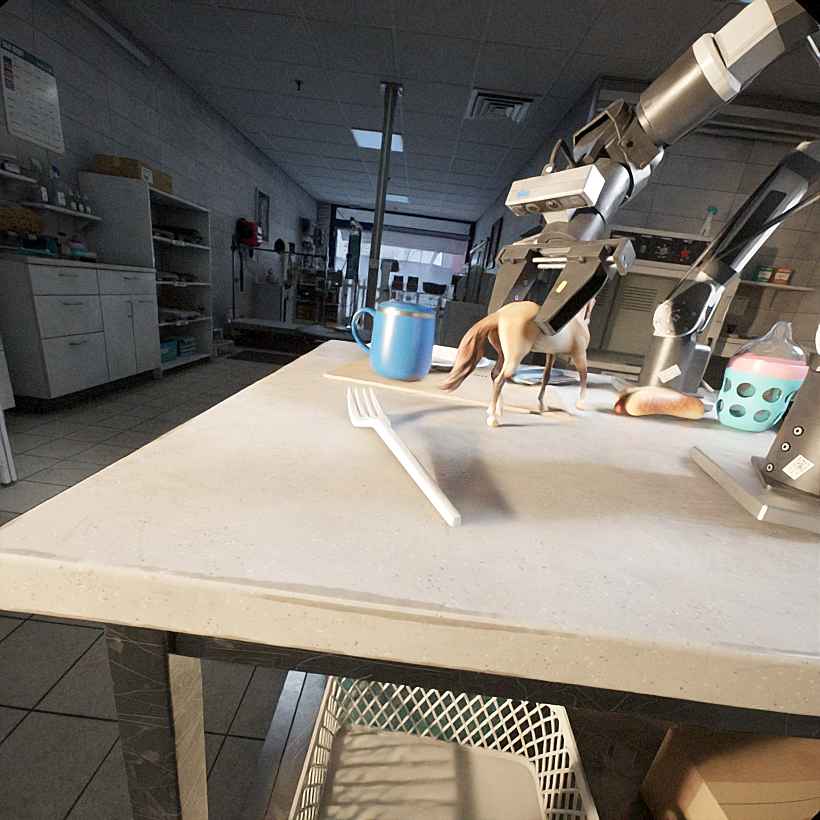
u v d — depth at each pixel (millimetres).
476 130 3994
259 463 270
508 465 321
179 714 243
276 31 2803
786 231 3089
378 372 539
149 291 2889
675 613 179
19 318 2063
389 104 3371
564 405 528
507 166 4930
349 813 530
